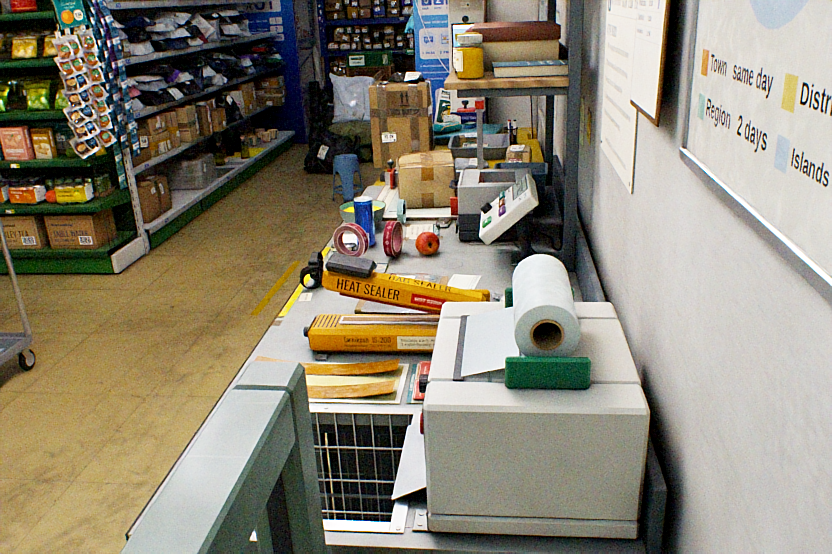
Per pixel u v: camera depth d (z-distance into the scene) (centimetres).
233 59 643.3
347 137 693.6
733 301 70.8
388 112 357.4
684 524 89.7
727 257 72.8
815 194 50.1
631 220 127.7
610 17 148.3
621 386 94.1
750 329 65.9
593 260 181.9
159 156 516.0
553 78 173.3
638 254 121.1
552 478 93.7
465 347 105.6
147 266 466.9
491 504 96.3
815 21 49.8
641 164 118.3
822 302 50.8
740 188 66.2
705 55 77.5
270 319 380.4
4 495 249.8
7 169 479.2
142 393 313.1
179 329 373.6
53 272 458.1
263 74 812.0
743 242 67.8
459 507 97.1
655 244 107.5
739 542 68.6
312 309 175.2
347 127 728.5
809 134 51.0
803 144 52.1
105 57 430.8
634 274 124.9
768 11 58.8
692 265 86.4
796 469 55.3
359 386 137.8
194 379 322.9
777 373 59.3
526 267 107.2
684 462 90.0
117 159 451.0
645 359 115.1
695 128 81.8
